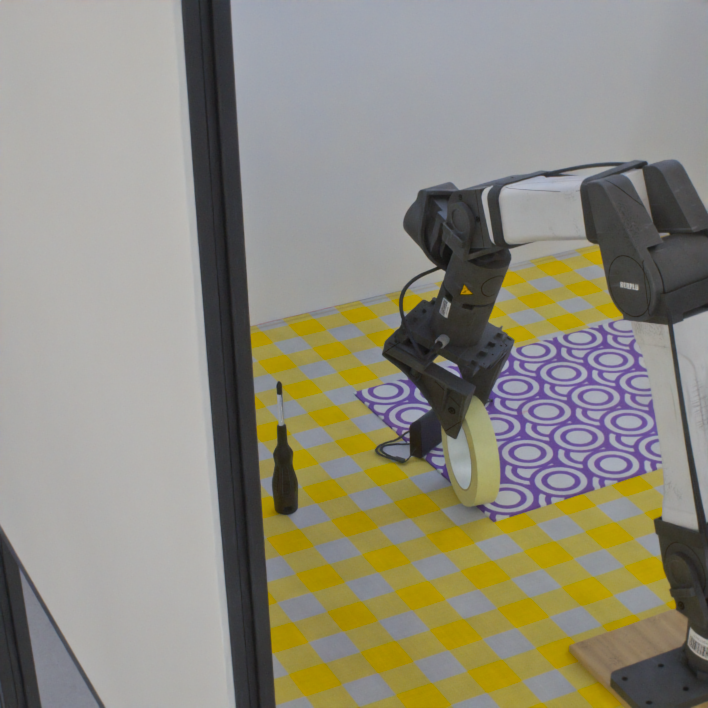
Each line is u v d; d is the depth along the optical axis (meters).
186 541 1.204
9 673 2.261
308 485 1.928
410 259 2.344
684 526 1.529
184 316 1.088
